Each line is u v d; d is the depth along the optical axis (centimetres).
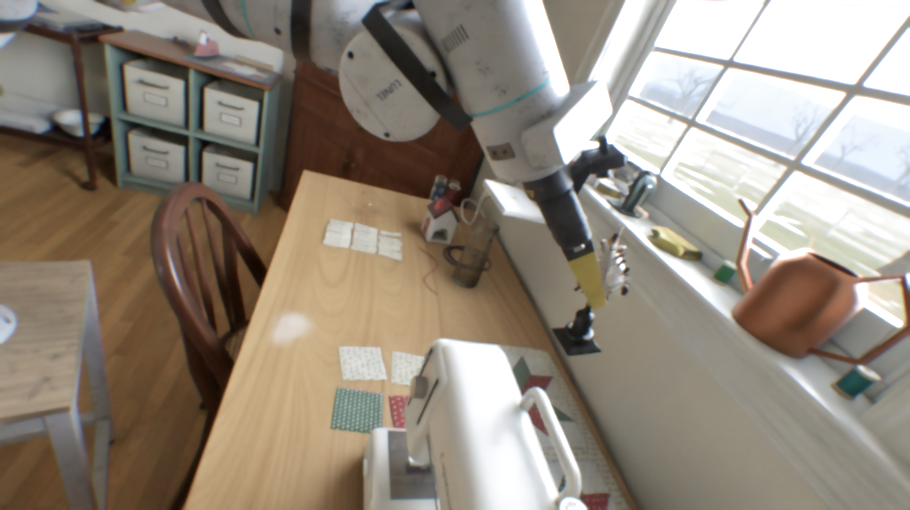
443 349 50.2
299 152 244.9
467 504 35.5
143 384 139.8
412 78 34.5
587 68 122.1
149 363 146.9
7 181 201.1
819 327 55.9
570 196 41.1
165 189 233.5
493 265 136.5
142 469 118.9
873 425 48.8
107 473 104.1
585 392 98.9
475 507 34.9
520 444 41.4
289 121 242.0
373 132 38.7
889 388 54.3
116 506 109.8
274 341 78.8
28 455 112.6
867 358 51.6
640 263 88.0
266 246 228.0
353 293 99.2
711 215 84.6
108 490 112.1
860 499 48.5
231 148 254.0
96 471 103.5
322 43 43.4
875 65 63.0
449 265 126.5
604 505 72.0
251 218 246.1
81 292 83.6
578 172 41.8
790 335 57.4
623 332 90.7
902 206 57.1
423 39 33.9
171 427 131.2
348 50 34.4
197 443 129.9
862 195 61.6
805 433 54.8
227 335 113.9
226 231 106.2
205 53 207.2
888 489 46.0
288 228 113.4
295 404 69.1
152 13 216.0
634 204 94.8
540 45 33.0
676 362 76.7
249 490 56.0
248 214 248.6
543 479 38.9
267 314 84.0
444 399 45.1
